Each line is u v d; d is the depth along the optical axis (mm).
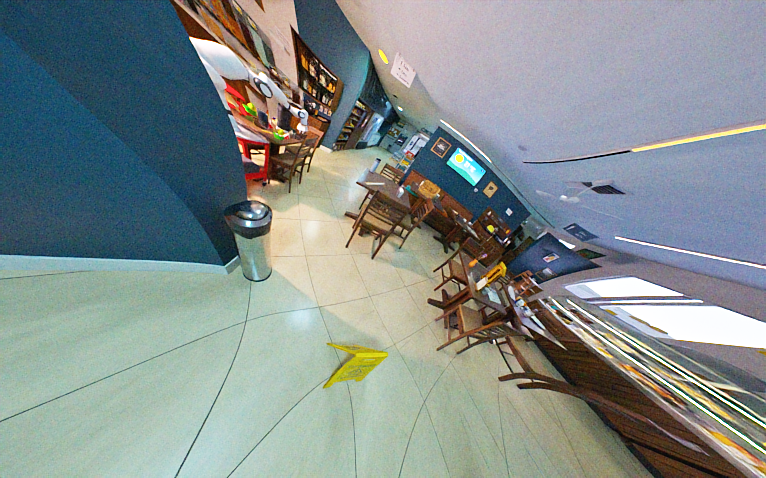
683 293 3659
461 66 1676
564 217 3687
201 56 1163
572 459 1580
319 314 1236
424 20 1634
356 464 784
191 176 600
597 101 1335
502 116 1903
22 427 640
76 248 764
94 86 456
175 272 910
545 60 1269
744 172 1543
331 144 4101
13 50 415
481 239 3925
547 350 2666
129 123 491
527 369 1518
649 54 1118
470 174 3476
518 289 5021
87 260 802
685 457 2020
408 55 2130
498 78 1524
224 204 746
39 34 419
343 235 2161
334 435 784
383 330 1460
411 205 3830
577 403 2231
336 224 2238
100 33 454
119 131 486
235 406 714
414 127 9899
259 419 718
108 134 485
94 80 455
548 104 1473
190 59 543
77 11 438
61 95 447
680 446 2047
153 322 783
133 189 583
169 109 526
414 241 3110
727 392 3068
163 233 721
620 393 2236
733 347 3273
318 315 1223
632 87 1232
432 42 1715
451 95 2255
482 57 1477
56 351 714
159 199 606
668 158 1562
